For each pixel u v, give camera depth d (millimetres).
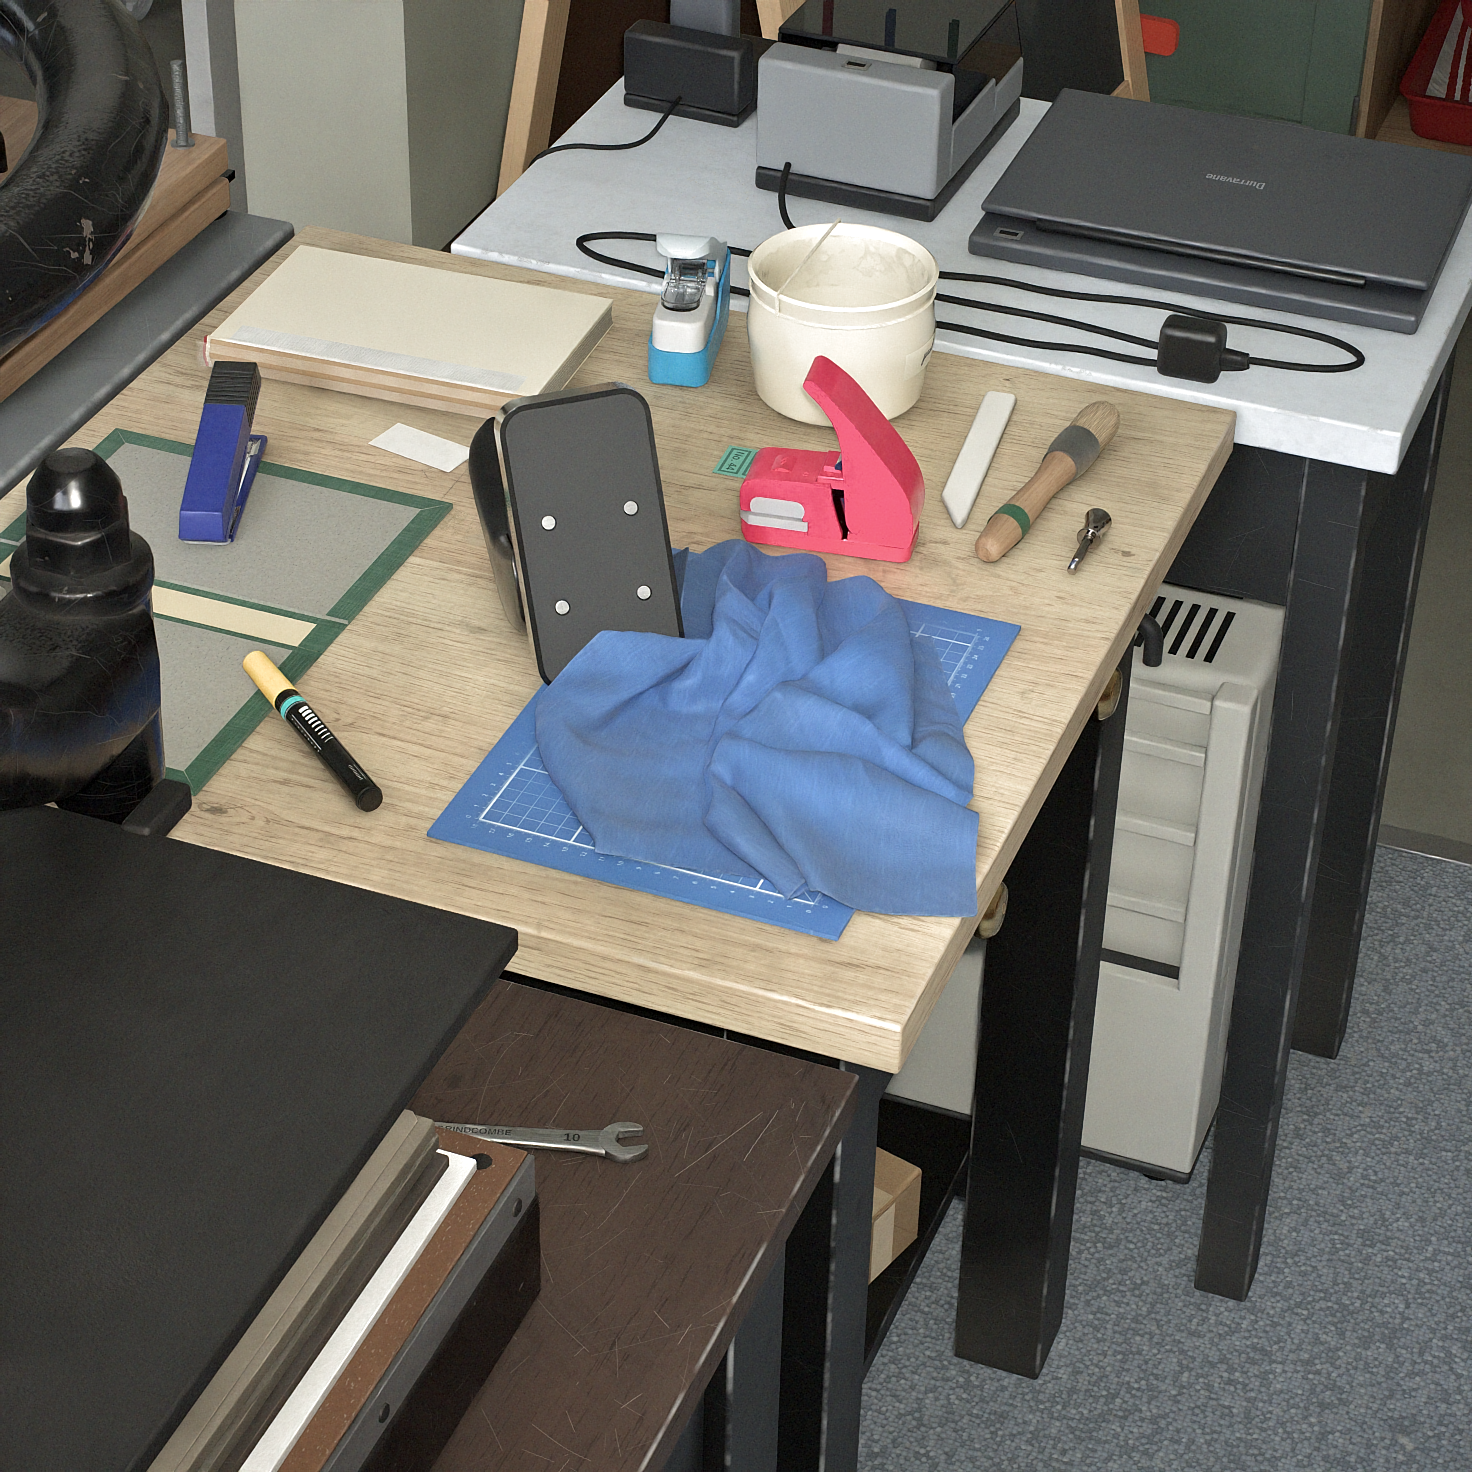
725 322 2141
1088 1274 2535
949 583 1906
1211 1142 2659
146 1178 1154
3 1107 1162
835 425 1880
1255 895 2307
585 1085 1517
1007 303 2185
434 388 2046
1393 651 2515
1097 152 2310
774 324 2017
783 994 1604
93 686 1284
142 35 968
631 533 1772
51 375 2081
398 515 1949
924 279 2046
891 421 2056
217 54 3626
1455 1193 2616
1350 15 3745
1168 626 2424
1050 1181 2333
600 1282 1414
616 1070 1525
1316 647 2183
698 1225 1444
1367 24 3745
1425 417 2402
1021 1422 2410
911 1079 2643
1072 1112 2324
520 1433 1343
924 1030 2611
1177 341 2089
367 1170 1296
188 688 1799
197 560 1904
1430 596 3325
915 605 1881
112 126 905
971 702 1803
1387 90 3922
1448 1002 2808
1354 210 2244
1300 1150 2653
